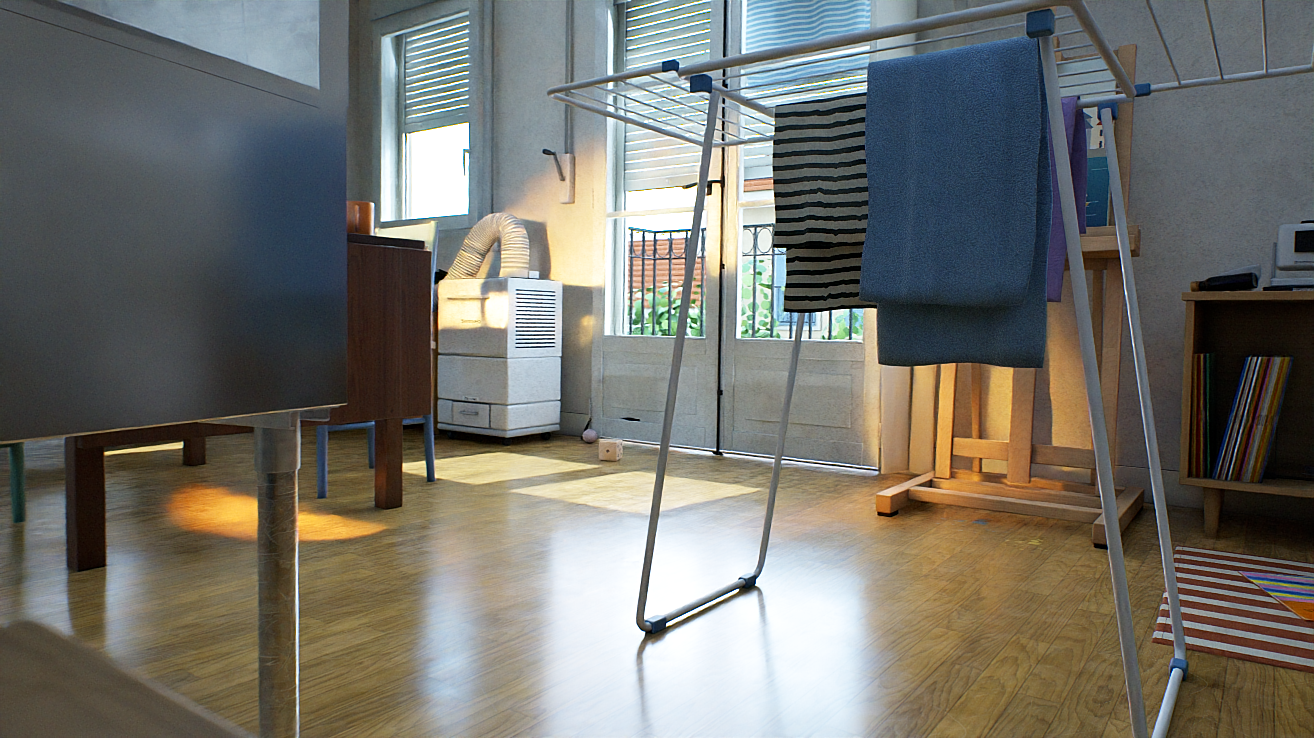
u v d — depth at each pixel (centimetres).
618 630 145.9
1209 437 217.3
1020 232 111.2
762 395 331.6
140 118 73.1
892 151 121.5
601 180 375.0
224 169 81.0
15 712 22.5
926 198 117.3
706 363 345.8
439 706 116.3
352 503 243.2
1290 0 236.2
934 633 146.5
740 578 170.4
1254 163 242.0
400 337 225.6
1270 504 241.0
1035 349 113.4
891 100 121.1
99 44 69.7
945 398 261.1
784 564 187.3
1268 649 139.9
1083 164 146.0
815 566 186.1
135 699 23.4
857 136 137.1
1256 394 209.8
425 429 275.8
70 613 150.6
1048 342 274.8
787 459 330.2
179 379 77.2
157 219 74.8
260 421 91.0
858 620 152.4
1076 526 226.9
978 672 130.2
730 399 339.5
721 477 292.0
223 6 96.4
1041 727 112.6
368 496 253.0
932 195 117.2
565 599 161.8
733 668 130.5
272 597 94.8
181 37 99.1
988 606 161.0
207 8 97.4
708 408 345.7
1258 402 210.2
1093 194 237.0
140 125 73.1
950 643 142.0
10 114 63.7
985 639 144.0
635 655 135.0
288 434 94.6
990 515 238.8
